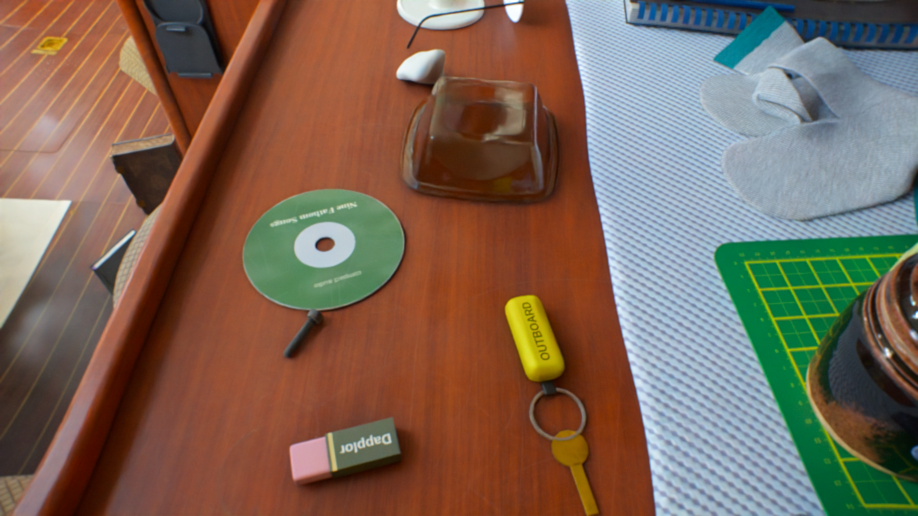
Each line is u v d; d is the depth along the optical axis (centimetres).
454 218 45.9
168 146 127.0
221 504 31.7
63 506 29.9
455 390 36.6
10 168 149.2
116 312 36.6
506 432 35.0
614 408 36.2
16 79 173.1
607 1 68.5
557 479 33.3
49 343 117.5
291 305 39.9
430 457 33.8
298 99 54.9
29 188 145.0
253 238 43.6
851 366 31.4
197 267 42.0
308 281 41.3
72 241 134.6
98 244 134.3
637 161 50.6
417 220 45.7
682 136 53.0
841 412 32.8
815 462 33.9
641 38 63.5
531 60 60.4
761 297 41.5
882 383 29.7
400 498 32.3
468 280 42.1
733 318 40.5
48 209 140.7
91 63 180.2
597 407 36.2
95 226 137.8
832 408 33.5
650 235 45.2
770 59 61.4
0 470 101.8
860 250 44.7
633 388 37.1
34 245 133.1
